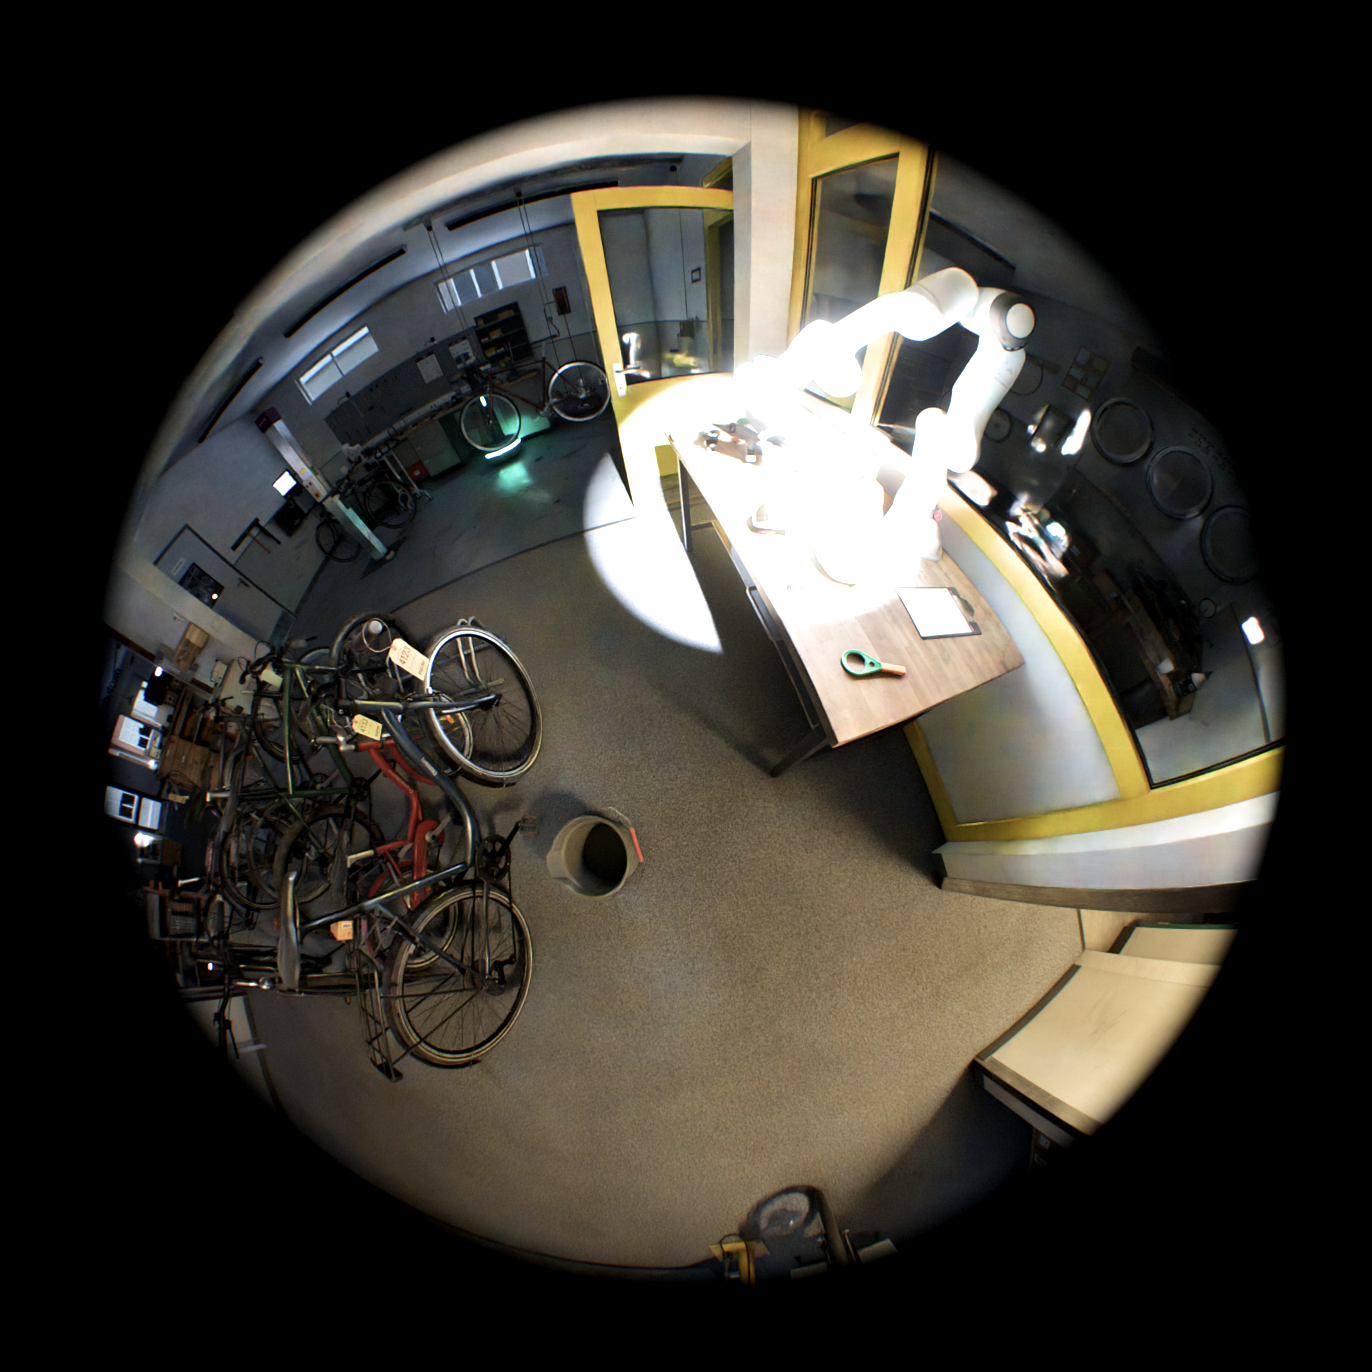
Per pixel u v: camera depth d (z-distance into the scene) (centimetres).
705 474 93.1
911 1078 57.1
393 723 65.9
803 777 126.3
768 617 82.0
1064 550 174.7
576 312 217.2
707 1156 48.1
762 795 124.5
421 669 59.9
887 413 269.2
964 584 67.9
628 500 221.3
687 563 183.4
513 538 214.2
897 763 124.8
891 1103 52.0
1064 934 69.3
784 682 145.7
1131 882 21.4
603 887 98.6
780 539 75.8
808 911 102.5
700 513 206.5
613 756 135.3
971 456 40.8
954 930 88.3
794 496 64.1
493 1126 48.7
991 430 214.5
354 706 54.0
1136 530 94.0
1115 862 27.2
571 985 92.4
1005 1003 63.3
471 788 131.0
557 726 142.8
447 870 74.0
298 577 232.7
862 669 58.3
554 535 208.8
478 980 64.5
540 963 96.3
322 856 75.2
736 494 86.3
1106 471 102.4
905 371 220.4
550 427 328.2
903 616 63.5
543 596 180.6
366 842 116.8
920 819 112.9
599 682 151.5
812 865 110.5
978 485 244.5
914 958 86.5
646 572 182.1
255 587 160.4
